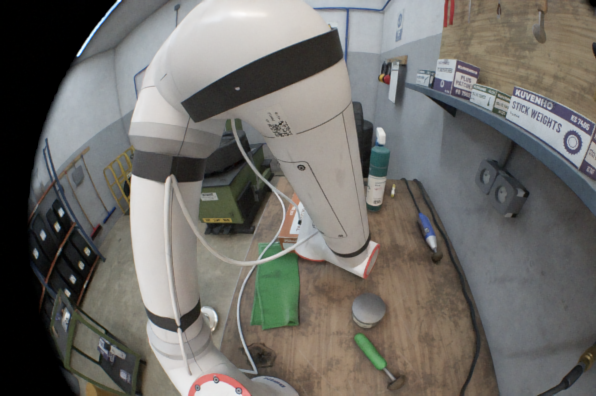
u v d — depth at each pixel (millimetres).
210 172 1356
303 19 65
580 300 161
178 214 145
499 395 280
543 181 265
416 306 484
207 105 86
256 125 109
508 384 271
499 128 212
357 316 412
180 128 110
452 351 389
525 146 170
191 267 180
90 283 888
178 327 158
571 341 154
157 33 768
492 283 426
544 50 128
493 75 294
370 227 690
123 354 565
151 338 147
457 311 469
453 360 372
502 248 399
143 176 106
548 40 105
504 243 393
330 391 326
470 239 543
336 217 213
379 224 703
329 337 419
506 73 252
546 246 262
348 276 546
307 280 528
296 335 415
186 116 109
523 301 307
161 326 148
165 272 144
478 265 496
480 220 494
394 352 396
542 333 231
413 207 786
